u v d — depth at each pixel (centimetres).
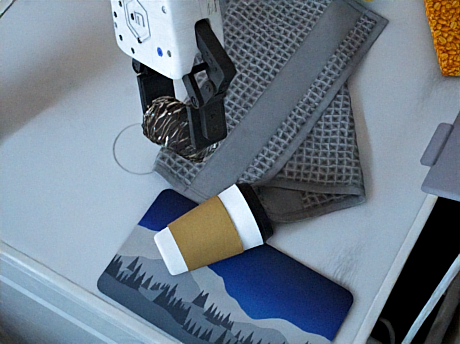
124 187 90.4
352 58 98.0
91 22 100.0
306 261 87.4
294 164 91.9
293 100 95.3
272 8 101.1
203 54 65.2
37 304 100.7
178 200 89.6
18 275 91.9
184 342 82.7
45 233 87.6
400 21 101.8
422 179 92.2
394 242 88.7
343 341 83.7
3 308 117.9
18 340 142.0
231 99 95.0
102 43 98.7
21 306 108.2
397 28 101.3
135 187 90.4
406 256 87.7
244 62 97.2
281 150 92.4
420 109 96.3
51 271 85.7
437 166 49.7
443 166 49.6
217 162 91.5
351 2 102.1
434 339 80.9
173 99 71.6
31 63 97.1
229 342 82.8
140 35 67.8
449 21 100.3
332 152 92.5
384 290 85.8
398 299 174.1
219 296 84.9
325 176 91.3
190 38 64.6
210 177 90.8
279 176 91.2
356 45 99.2
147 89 74.3
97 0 101.5
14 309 113.3
